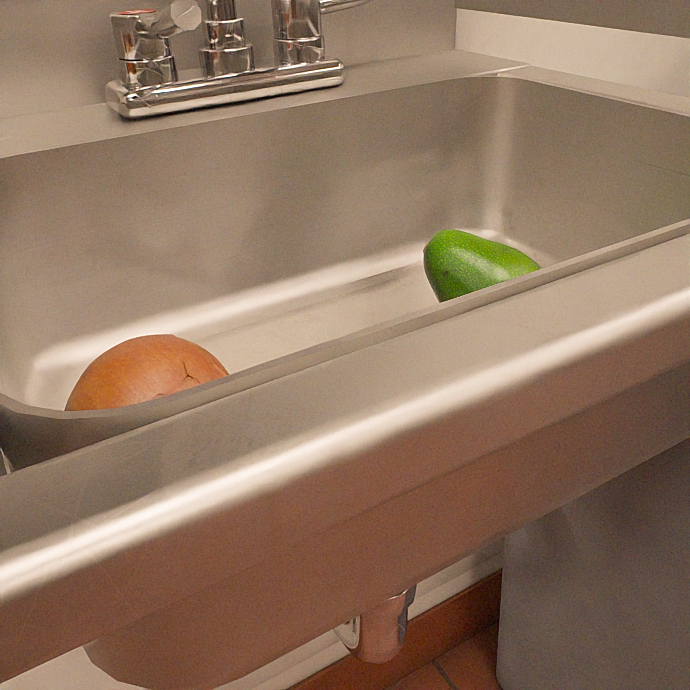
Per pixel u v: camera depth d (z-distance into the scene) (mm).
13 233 361
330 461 152
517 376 174
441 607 975
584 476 286
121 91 387
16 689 649
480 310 197
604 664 744
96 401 269
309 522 156
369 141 449
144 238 401
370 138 448
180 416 160
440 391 165
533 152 462
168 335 297
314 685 897
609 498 647
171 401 165
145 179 386
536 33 613
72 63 421
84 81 429
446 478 236
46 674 660
